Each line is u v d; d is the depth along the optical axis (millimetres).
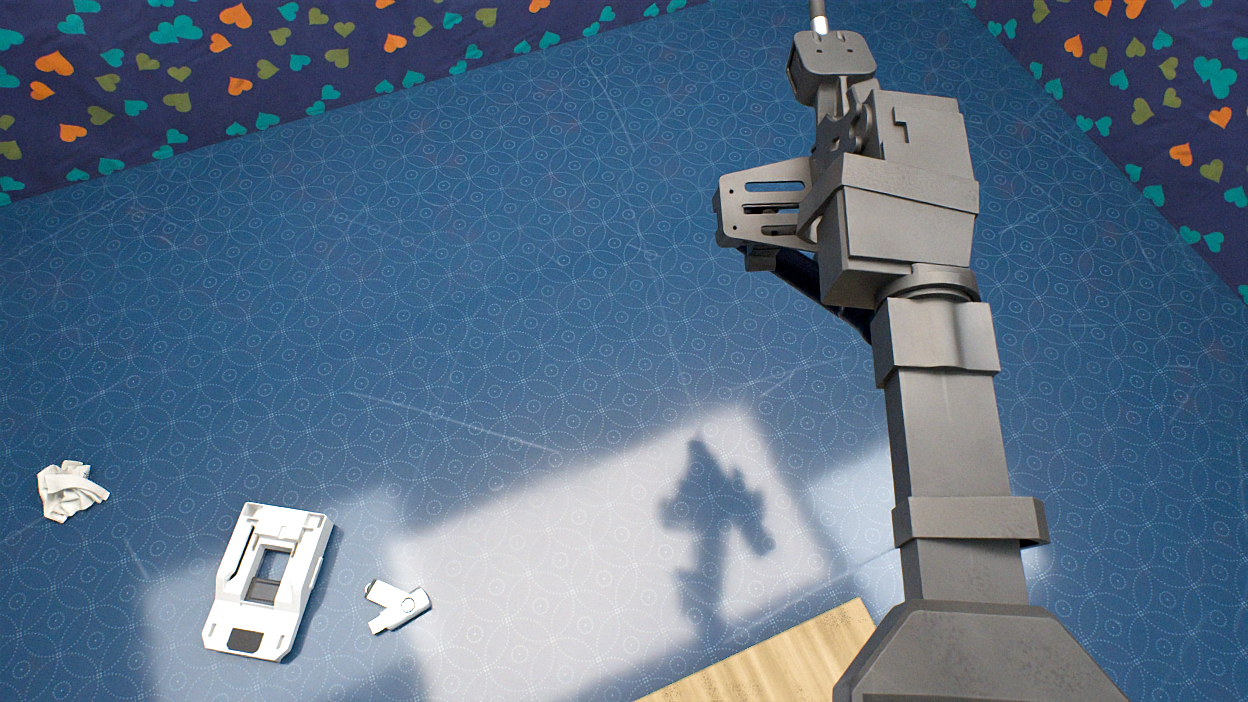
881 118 389
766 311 875
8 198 936
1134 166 955
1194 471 789
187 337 855
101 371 835
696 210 942
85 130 903
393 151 983
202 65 895
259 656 685
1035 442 803
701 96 1032
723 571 739
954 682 278
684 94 1033
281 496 771
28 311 870
